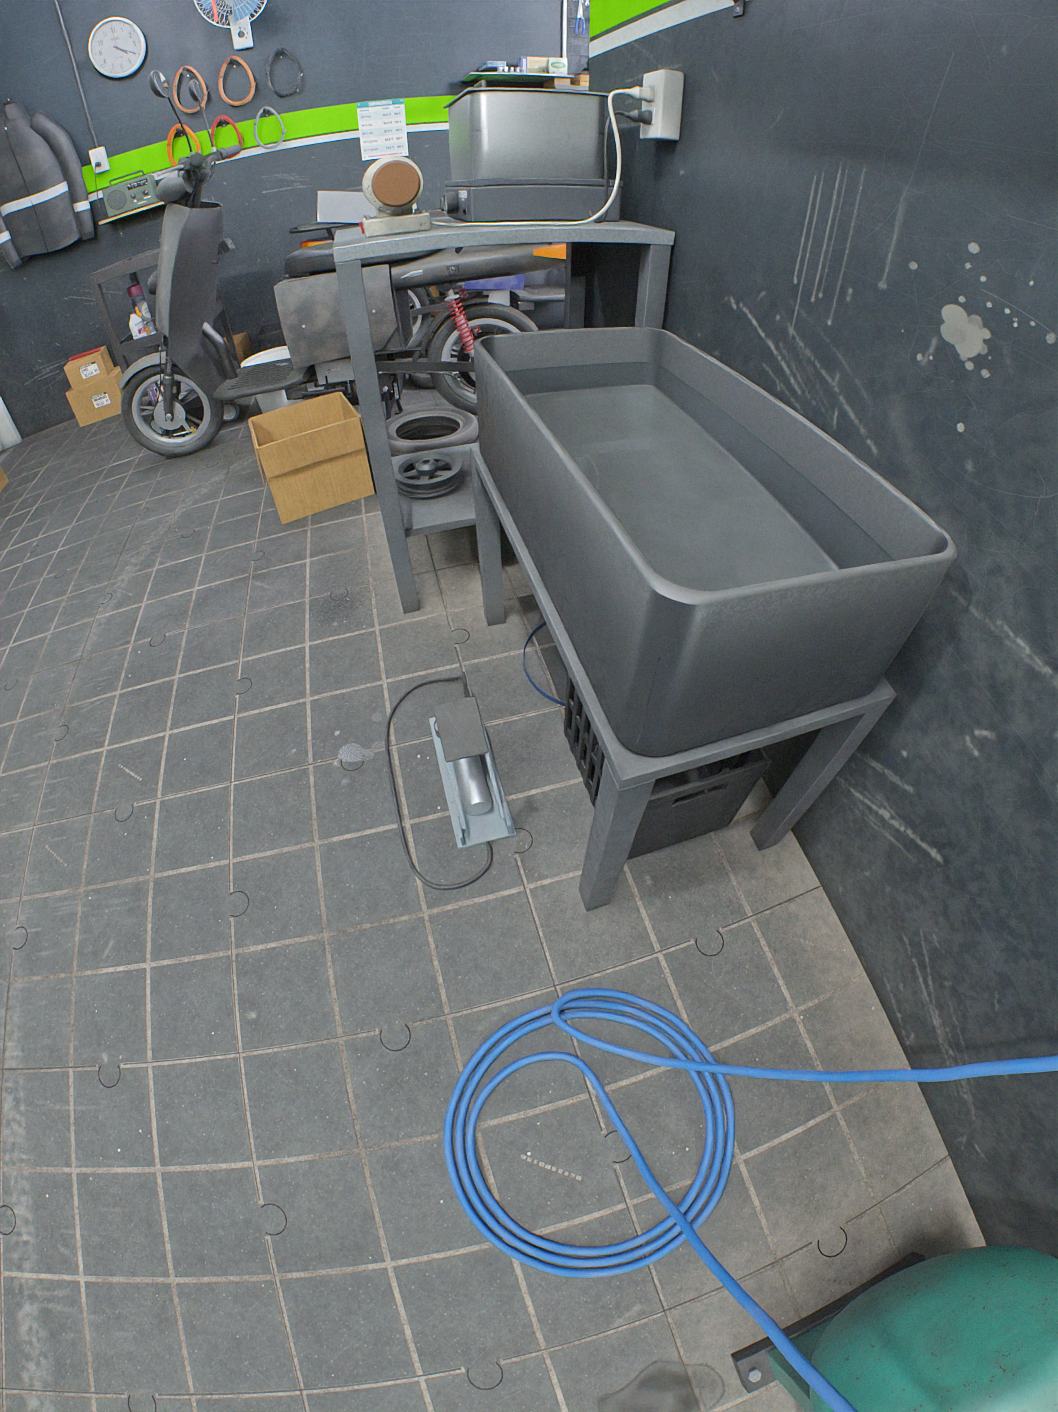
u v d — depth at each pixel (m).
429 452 1.268
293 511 1.510
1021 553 0.401
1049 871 0.415
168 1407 0.323
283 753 1.016
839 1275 0.458
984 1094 0.489
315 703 1.094
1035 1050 0.419
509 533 0.756
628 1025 0.718
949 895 0.560
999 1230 0.424
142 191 1.689
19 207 1.479
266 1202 0.536
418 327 2.361
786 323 0.611
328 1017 0.718
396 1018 0.723
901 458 0.514
